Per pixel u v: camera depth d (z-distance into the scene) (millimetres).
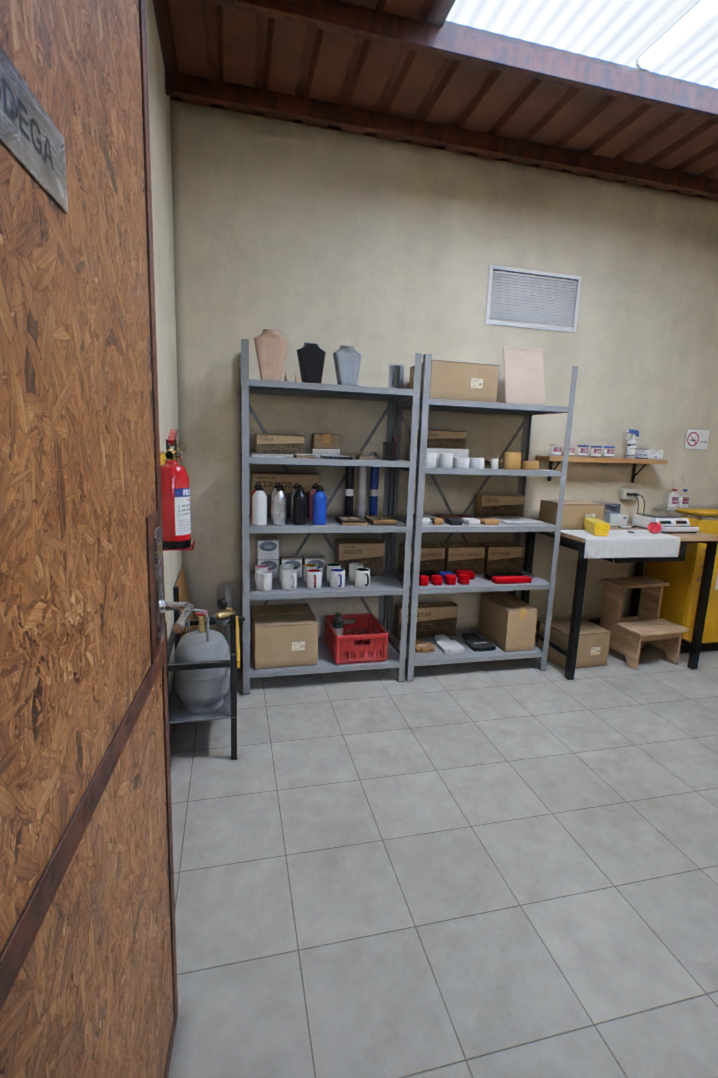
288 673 2802
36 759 474
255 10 1925
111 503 698
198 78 2407
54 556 512
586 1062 1155
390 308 3021
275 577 3003
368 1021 1221
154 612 948
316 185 2809
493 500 3295
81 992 592
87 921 611
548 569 3601
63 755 537
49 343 499
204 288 2769
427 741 2384
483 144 2767
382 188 2892
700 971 1368
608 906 1553
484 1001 1274
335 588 2831
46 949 498
